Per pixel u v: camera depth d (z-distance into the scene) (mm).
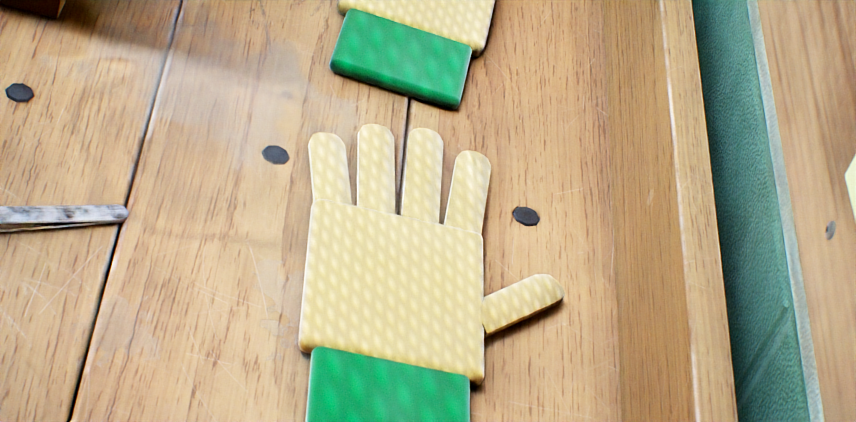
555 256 929
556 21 1092
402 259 878
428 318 853
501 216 941
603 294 918
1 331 787
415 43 1018
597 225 958
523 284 891
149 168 893
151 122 920
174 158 904
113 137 902
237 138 929
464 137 982
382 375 820
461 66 1013
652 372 820
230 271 855
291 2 1030
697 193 854
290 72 982
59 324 800
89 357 792
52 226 841
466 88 1016
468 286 877
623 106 1000
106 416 769
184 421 779
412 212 908
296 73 983
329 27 1022
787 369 758
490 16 1059
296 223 893
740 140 901
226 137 927
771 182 838
